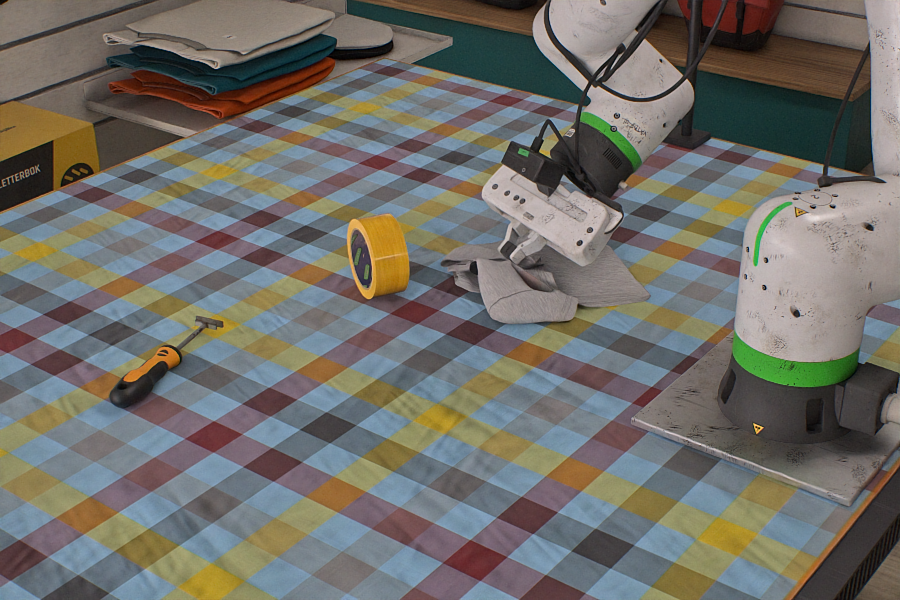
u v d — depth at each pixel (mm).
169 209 2041
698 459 1470
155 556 1330
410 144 2262
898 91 1472
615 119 1763
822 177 1458
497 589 1286
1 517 1385
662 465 1461
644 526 1369
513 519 1380
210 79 2502
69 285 1828
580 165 1757
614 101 1772
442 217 2012
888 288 1437
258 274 1854
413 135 2298
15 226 1991
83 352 1674
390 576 1303
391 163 2192
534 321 1724
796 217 1397
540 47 1804
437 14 4529
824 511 1389
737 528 1365
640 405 1564
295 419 1542
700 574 1304
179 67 2566
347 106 2421
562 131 2311
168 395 1587
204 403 1572
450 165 2184
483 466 1461
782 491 1419
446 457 1475
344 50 2895
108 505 1403
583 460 1469
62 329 1724
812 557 1325
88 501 1409
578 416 1545
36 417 1547
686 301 1782
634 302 1778
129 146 2780
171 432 1520
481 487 1428
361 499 1410
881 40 1483
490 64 4534
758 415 1484
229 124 2346
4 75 2480
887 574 2468
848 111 3876
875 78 1501
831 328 1424
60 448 1493
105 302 1786
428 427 1526
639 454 1479
